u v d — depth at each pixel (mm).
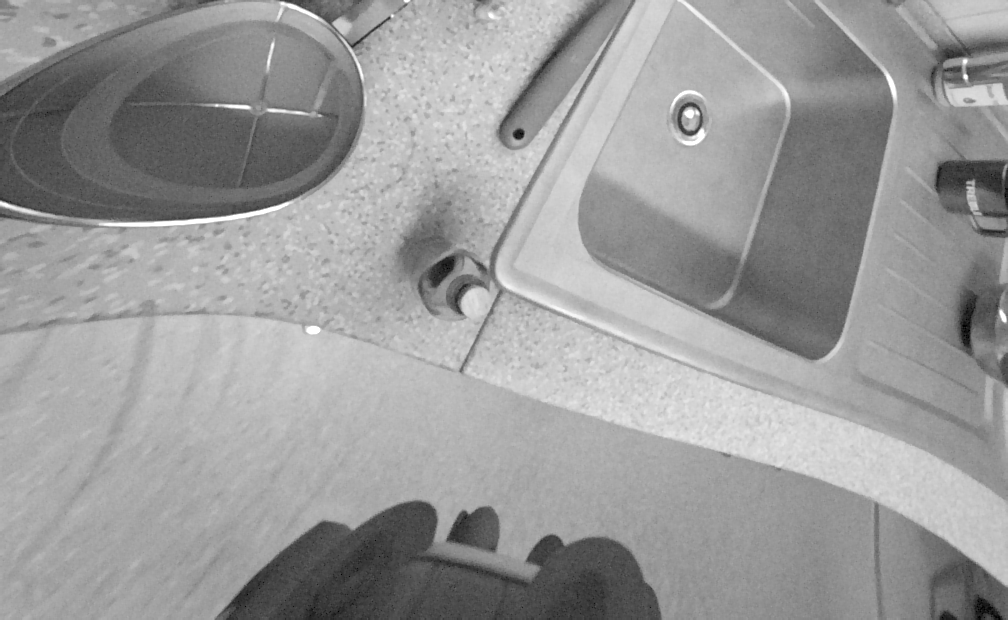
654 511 1318
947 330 719
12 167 205
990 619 2132
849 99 759
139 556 874
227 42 275
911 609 1873
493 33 385
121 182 244
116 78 244
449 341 329
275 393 920
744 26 733
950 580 2038
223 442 896
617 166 621
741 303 675
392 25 343
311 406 943
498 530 191
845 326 576
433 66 355
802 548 1612
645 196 638
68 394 841
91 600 863
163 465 874
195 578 897
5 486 831
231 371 897
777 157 790
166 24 219
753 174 758
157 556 880
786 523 1587
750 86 784
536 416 1176
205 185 262
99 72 226
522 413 1158
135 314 258
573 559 74
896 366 631
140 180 251
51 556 848
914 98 754
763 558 1513
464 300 251
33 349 831
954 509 648
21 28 255
